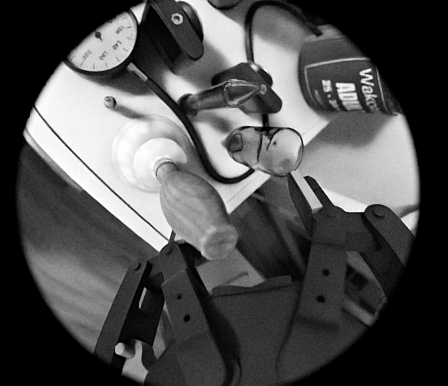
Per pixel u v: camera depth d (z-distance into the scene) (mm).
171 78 168
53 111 133
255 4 166
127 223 200
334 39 169
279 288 60
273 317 54
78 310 959
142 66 153
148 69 156
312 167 605
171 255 89
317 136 494
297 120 259
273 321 53
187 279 69
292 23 201
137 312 76
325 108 237
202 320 55
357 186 487
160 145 134
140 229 209
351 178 488
